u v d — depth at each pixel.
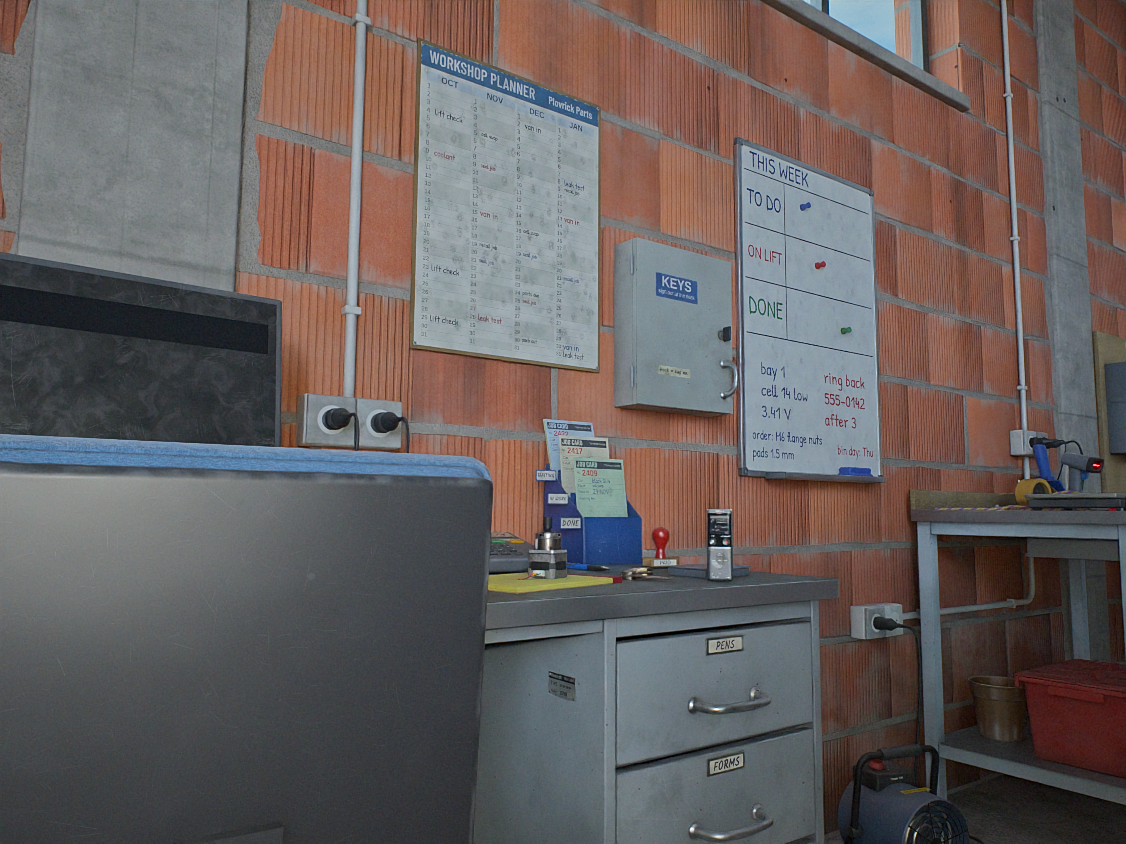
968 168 2.844
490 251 1.648
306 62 1.461
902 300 2.535
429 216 1.572
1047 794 2.482
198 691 0.567
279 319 1.211
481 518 0.684
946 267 2.705
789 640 1.201
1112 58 3.701
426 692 0.659
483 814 1.205
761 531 2.073
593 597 0.958
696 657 1.089
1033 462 2.959
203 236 1.315
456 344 1.586
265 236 1.395
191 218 1.306
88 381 1.035
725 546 1.167
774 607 1.190
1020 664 2.790
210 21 1.347
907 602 2.426
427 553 0.658
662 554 1.417
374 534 0.634
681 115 2.019
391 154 1.547
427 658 0.659
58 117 1.208
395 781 0.645
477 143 1.650
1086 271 3.305
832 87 2.403
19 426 0.979
